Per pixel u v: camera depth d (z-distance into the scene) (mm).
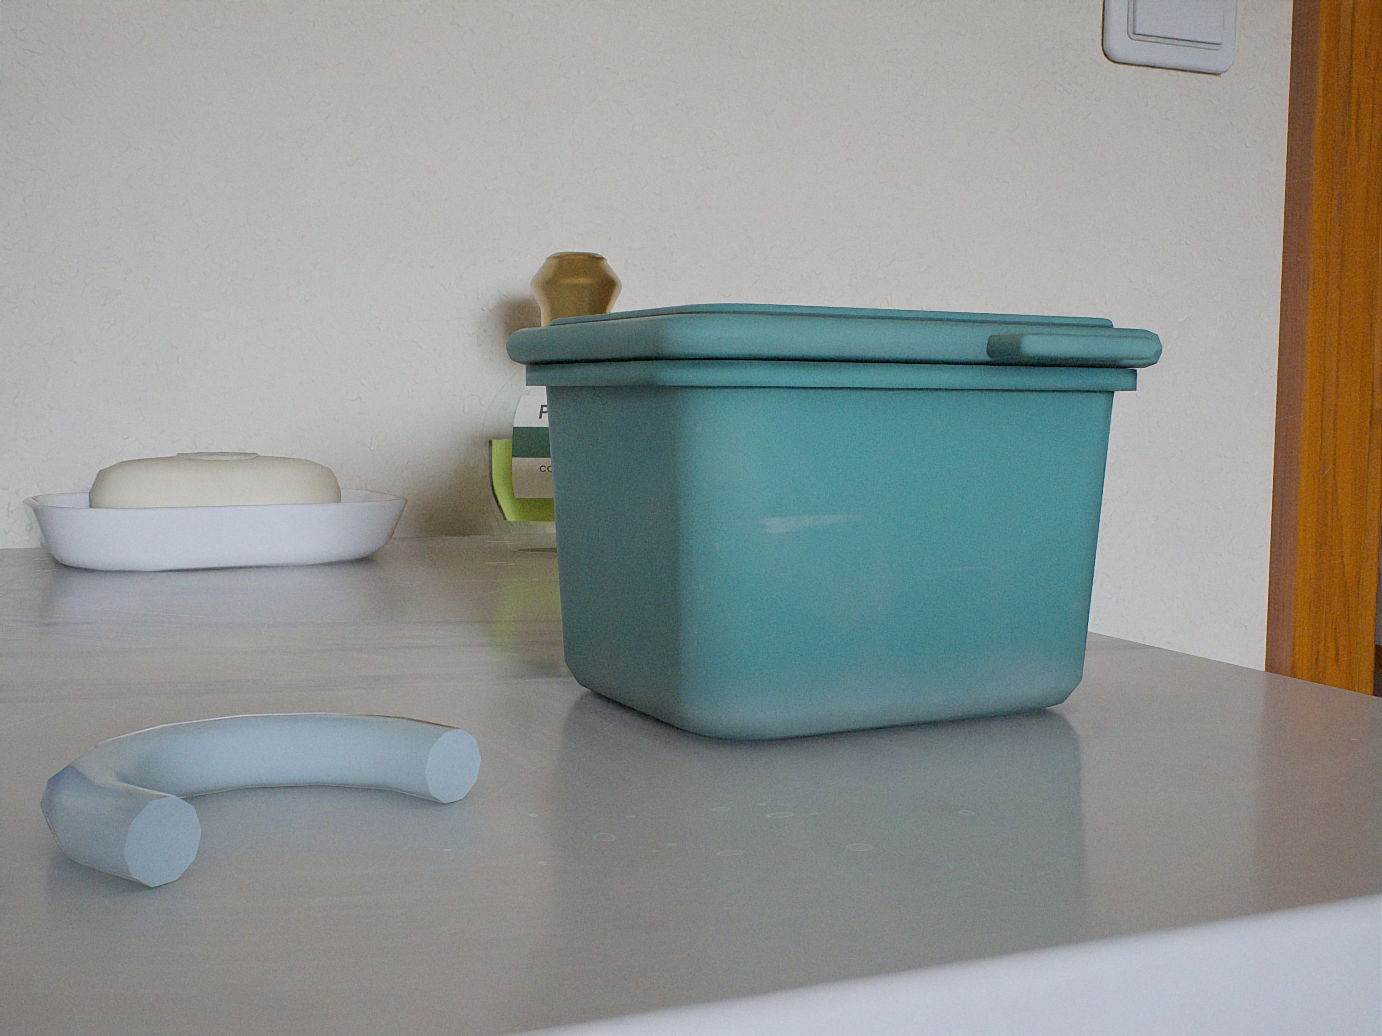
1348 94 817
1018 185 762
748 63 699
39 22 582
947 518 270
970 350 261
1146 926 174
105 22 591
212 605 428
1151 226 796
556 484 303
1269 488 842
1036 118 763
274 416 628
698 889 186
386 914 176
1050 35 762
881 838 208
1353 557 847
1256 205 823
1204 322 815
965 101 746
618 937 169
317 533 521
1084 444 282
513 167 659
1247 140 816
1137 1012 170
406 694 304
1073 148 773
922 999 158
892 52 728
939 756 256
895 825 214
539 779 238
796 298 718
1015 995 163
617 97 675
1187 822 217
